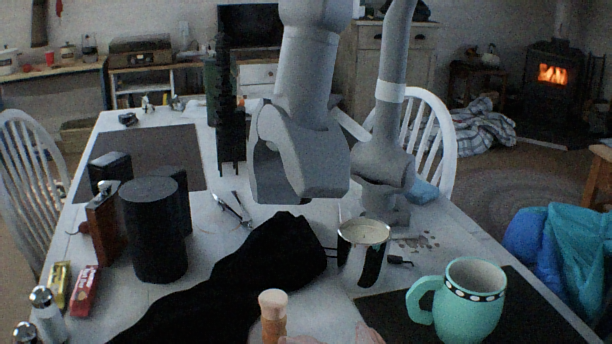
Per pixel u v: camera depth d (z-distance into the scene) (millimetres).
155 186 641
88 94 3183
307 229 758
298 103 496
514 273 700
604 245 613
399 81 728
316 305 637
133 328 553
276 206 898
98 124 1337
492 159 3106
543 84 3716
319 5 470
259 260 684
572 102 3616
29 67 2683
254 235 742
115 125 1328
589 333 557
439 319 544
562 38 3705
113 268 692
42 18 2779
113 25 3026
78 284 618
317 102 504
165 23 3140
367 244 622
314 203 913
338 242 655
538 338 559
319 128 514
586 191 2104
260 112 522
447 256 751
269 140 502
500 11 3885
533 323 588
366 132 1306
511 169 2932
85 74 3112
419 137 3296
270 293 539
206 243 772
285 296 535
